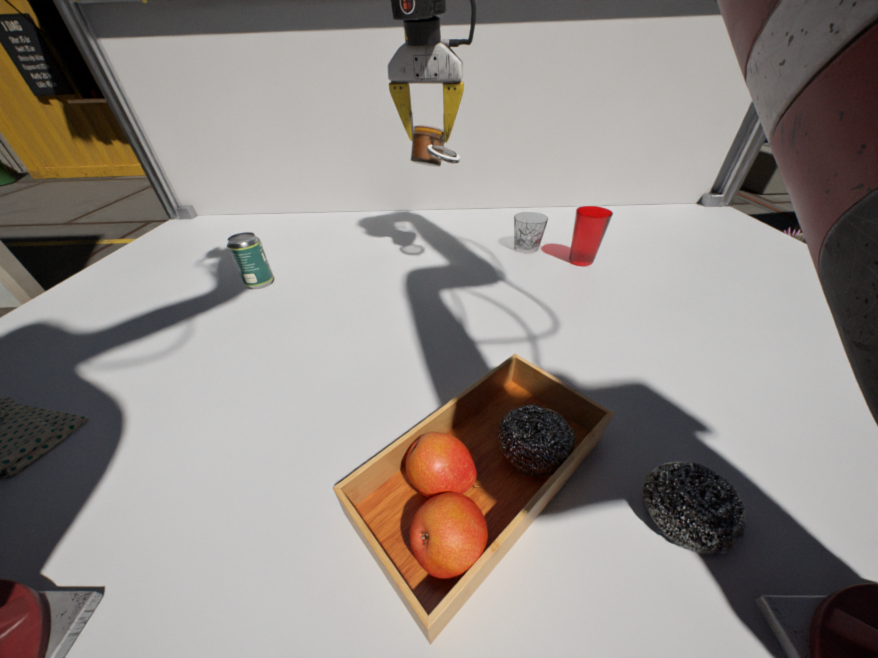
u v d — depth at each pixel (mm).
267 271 770
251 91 962
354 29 877
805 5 103
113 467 435
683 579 326
